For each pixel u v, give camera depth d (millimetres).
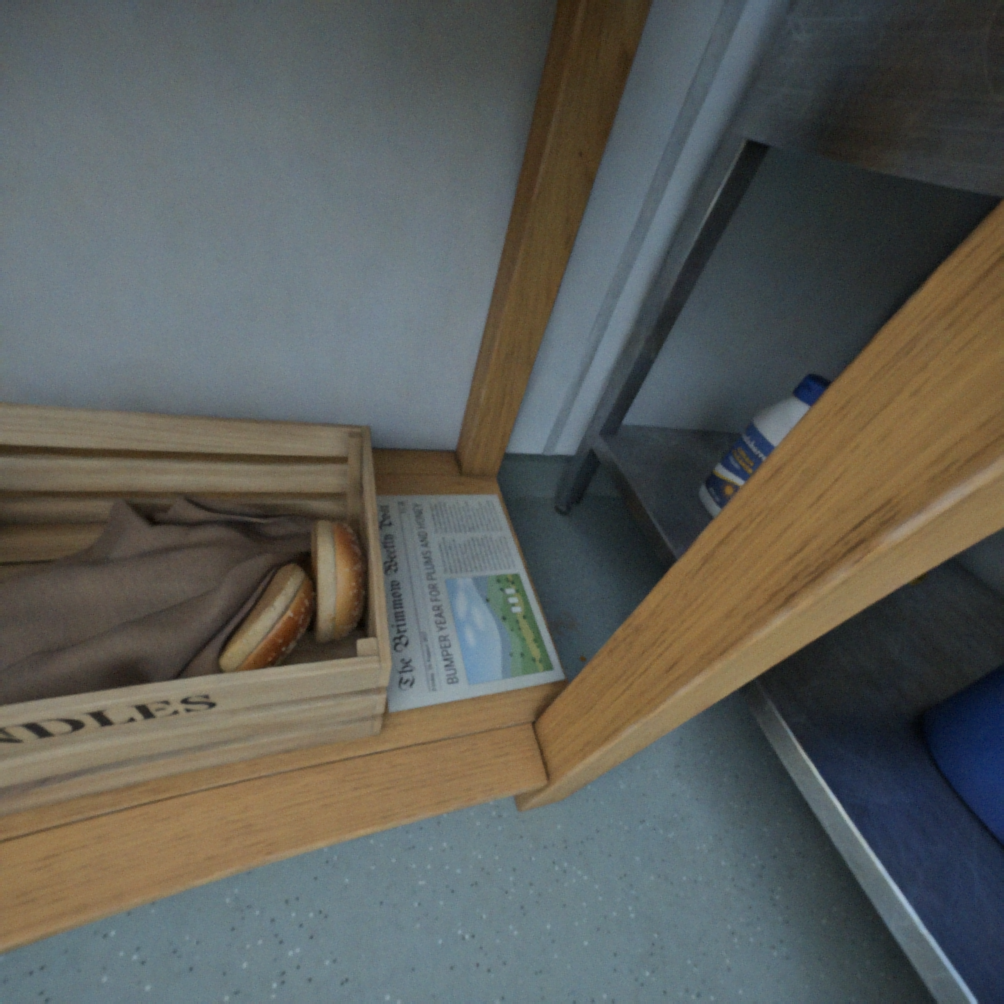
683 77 452
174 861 308
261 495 549
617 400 671
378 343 570
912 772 419
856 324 761
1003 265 130
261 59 374
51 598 339
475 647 475
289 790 349
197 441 419
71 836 307
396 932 395
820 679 469
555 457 807
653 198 523
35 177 394
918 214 638
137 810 321
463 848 448
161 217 428
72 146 386
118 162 397
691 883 479
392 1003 369
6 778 269
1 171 388
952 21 303
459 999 379
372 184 448
